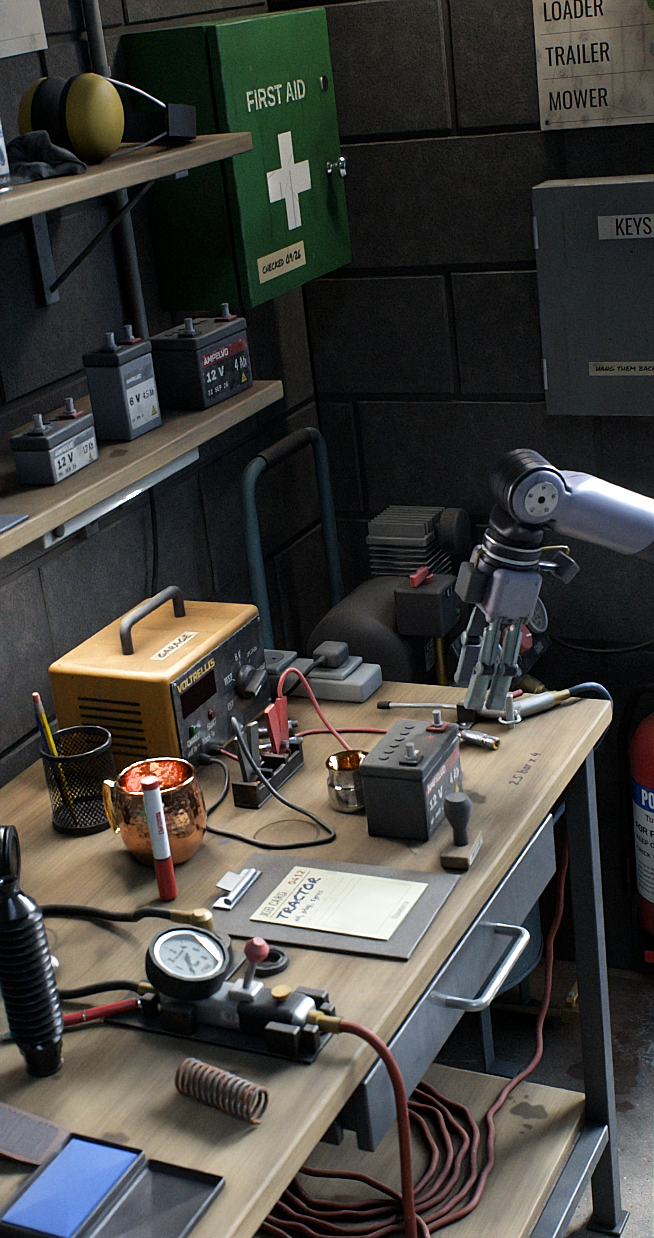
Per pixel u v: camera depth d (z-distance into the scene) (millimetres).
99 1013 1514
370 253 2572
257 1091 1350
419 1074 1609
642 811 2543
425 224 2515
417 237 2529
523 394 2553
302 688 2143
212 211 2190
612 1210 2269
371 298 2601
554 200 2339
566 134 2371
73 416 1782
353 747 1996
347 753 1868
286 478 2635
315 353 2680
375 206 2540
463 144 2443
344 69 2482
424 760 1748
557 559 1831
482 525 2663
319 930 1614
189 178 2187
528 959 2569
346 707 2108
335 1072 1410
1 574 2002
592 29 2286
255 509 2375
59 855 1828
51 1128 1371
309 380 2686
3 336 1977
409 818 1758
